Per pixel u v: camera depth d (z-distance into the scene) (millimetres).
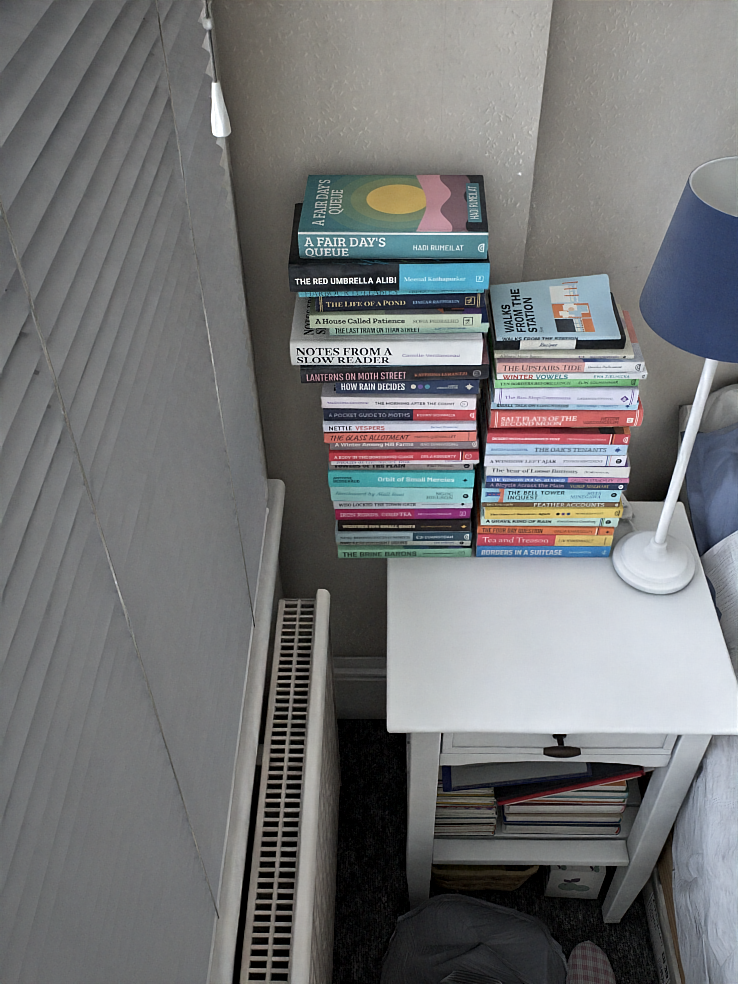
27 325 443
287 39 1095
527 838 1581
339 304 1141
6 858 402
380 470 1321
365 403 1238
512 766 1448
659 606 1356
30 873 439
